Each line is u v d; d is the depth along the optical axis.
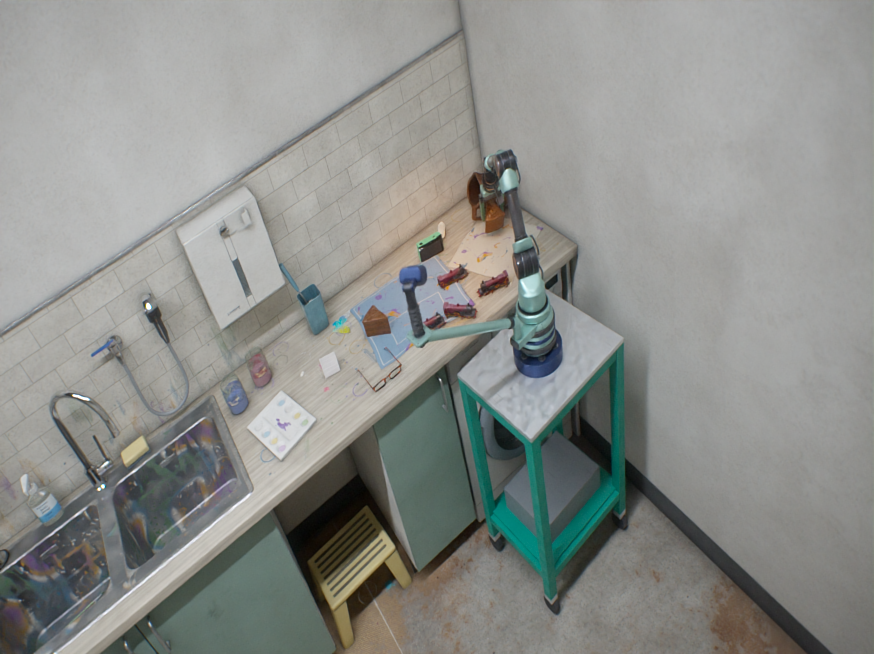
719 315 1.916
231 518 2.034
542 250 2.449
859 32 1.260
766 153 1.552
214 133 2.130
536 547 2.474
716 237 1.801
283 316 2.535
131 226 2.094
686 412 2.251
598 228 2.265
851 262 1.473
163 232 2.150
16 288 1.974
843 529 1.828
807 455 1.834
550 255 2.417
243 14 2.041
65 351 2.118
